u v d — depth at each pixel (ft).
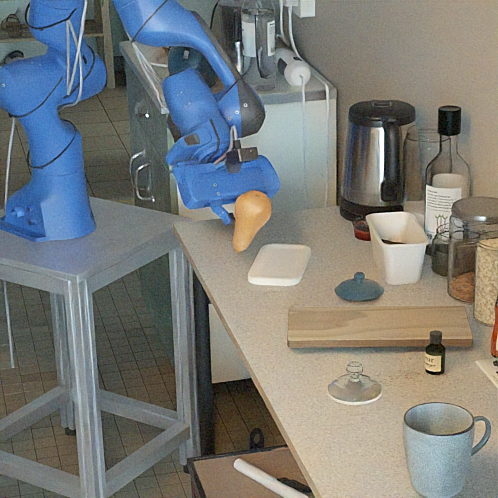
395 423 6.573
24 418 11.016
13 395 12.312
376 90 10.049
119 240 9.861
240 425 11.722
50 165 9.729
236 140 8.219
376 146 8.789
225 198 8.353
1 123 20.105
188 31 8.683
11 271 9.614
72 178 9.810
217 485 8.194
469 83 8.298
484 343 7.354
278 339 7.446
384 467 6.205
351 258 8.486
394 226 8.460
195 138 8.302
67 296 9.392
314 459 6.280
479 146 8.256
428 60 8.933
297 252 8.502
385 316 7.452
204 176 8.268
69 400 11.449
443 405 6.026
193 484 8.371
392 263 8.009
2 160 18.515
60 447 11.447
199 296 9.122
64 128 9.663
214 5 11.915
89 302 9.439
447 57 8.601
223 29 11.211
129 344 13.231
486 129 8.122
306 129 10.945
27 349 13.168
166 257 11.466
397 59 9.521
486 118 8.103
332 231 8.915
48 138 9.640
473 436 5.870
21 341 13.333
